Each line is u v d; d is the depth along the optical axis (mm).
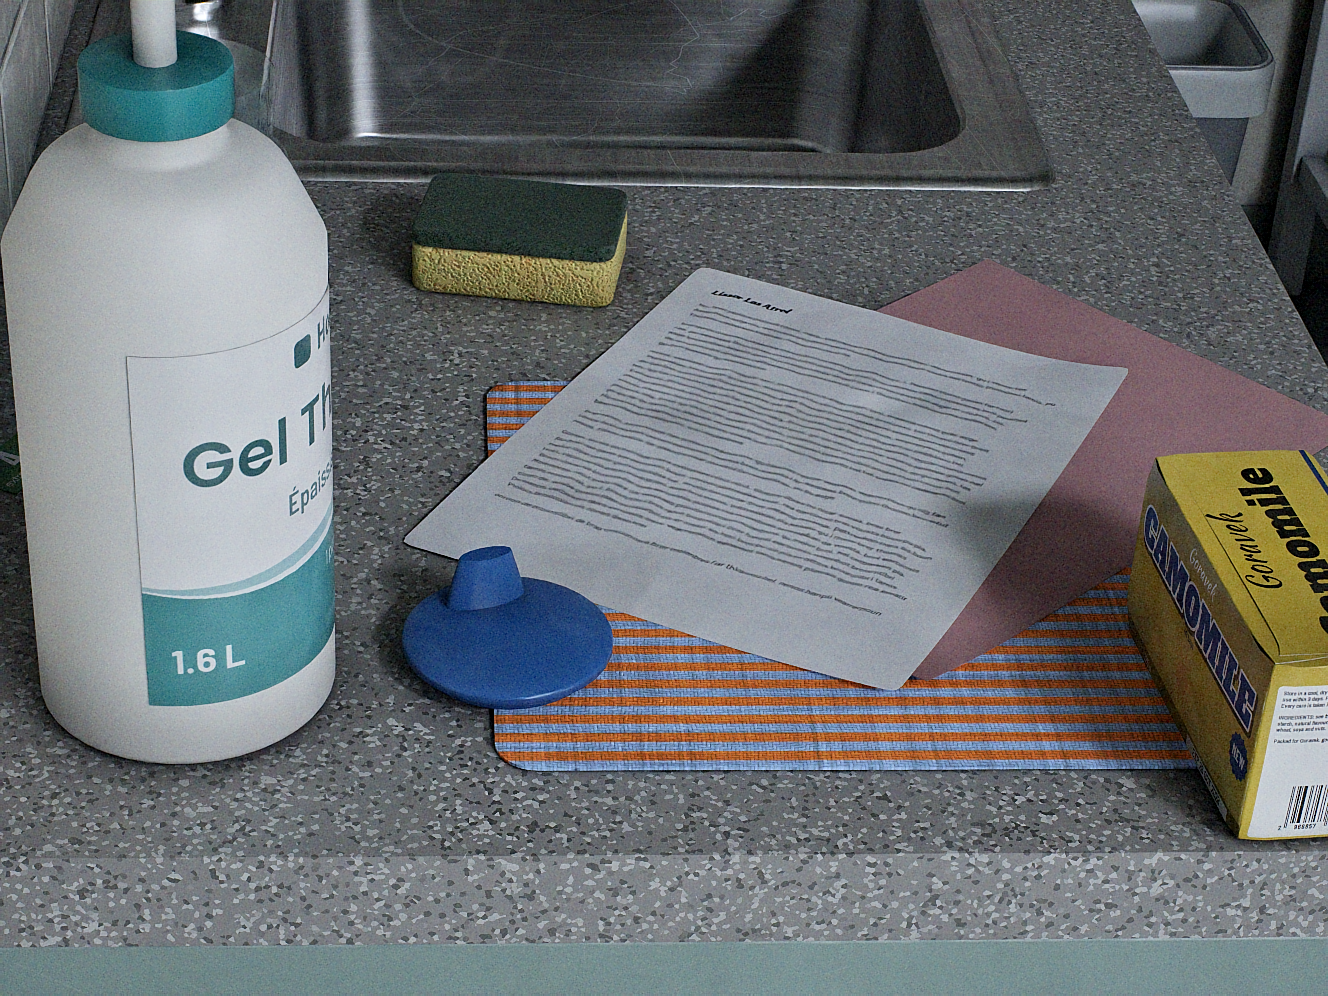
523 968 980
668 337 1262
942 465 1176
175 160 888
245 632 956
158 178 885
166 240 878
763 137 1837
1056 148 1456
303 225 913
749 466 1168
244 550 939
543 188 1315
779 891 968
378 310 1272
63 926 955
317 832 957
